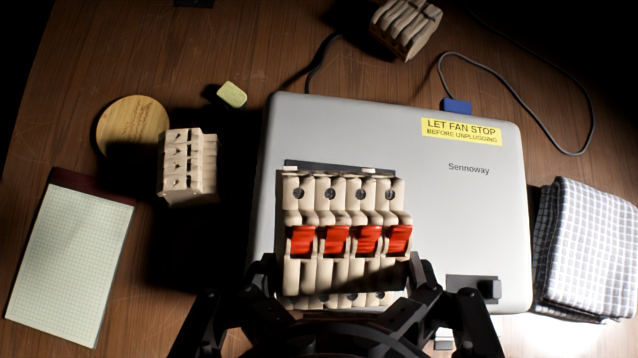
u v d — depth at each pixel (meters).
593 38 0.687
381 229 0.221
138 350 0.445
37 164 0.496
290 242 0.214
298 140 0.435
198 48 0.576
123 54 0.560
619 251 0.480
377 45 0.612
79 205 0.484
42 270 0.453
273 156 0.426
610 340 0.511
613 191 0.587
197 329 0.177
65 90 0.533
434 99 0.594
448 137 0.456
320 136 0.439
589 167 0.594
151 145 0.514
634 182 0.598
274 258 0.246
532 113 0.605
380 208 0.242
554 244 0.482
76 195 0.487
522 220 0.437
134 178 0.507
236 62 0.575
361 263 0.227
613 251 0.480
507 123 0.476
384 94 0.586
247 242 0.409
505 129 0.470
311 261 0.221
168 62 0.564
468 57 0.627
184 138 0.447
